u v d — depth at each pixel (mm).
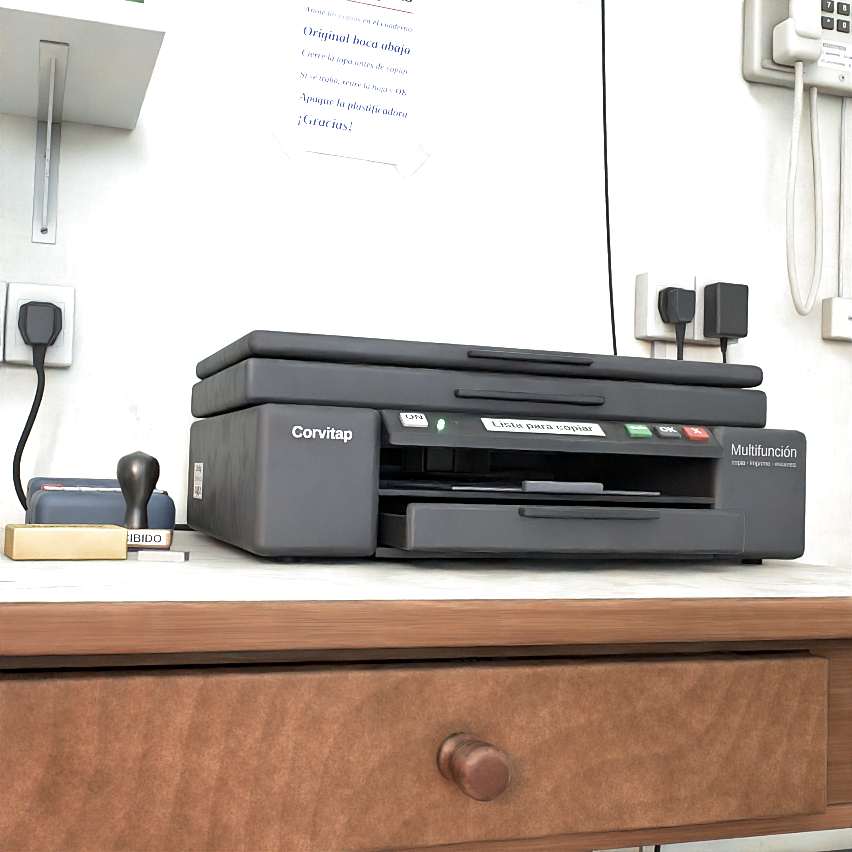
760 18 1329
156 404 1118
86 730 511
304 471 736
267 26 1166
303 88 1175
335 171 1185
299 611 534
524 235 1255
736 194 1347
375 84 1201
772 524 853
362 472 749
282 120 1168
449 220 1226
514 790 578
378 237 1199
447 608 559
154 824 519
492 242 1242
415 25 1217
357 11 1196
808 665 640
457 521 721
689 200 1326
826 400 1381
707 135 1336
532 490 776
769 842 1336
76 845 508
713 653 730
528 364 851
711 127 1339
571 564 814
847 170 1402
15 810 500
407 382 816
